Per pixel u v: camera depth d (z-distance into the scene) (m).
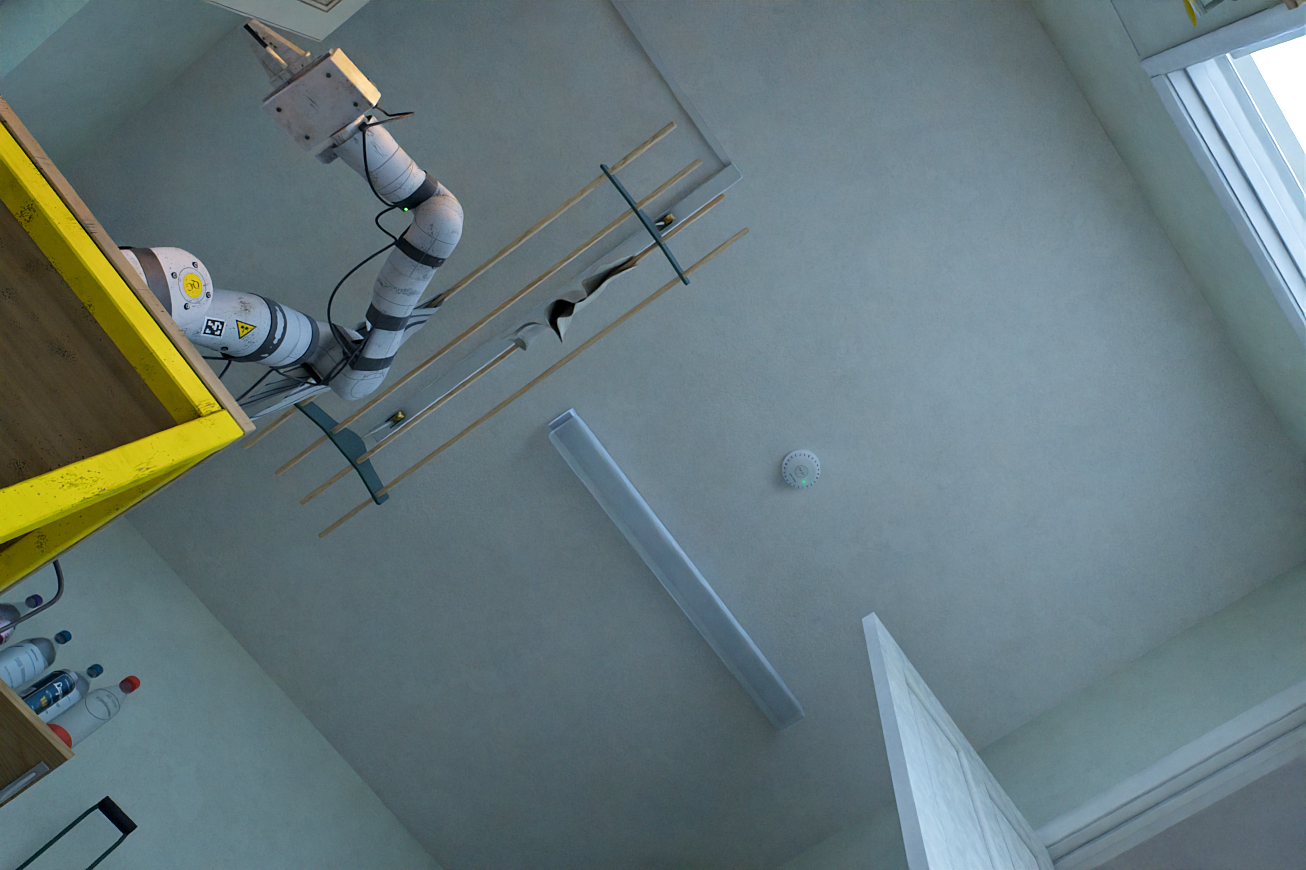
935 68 2.202
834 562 2.512
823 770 2.668
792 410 2.413
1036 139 2.235
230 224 2.335
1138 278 2.308
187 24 2.086
